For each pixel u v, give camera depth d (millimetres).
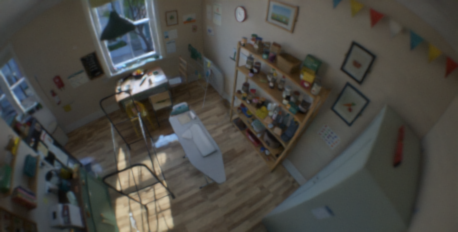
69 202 1155
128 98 2702
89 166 2358
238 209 2080
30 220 487
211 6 2608
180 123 2051
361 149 760
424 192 243
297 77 1492
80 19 1736
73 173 1419
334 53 1175
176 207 2073
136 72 3082
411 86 570
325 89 1383
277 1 1429
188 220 1949
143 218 1898
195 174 2459
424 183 280
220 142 2891
